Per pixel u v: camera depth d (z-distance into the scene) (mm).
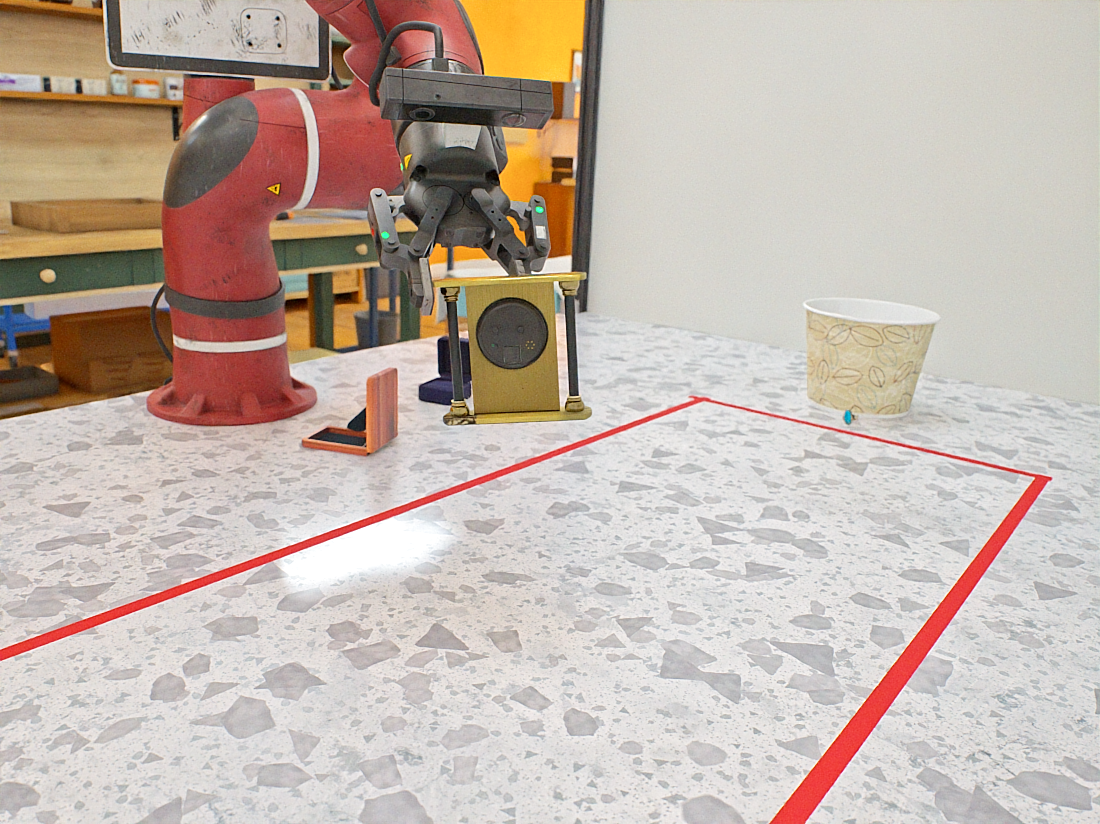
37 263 2355
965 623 677
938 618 683
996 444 1124
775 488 940
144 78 3064
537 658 608
